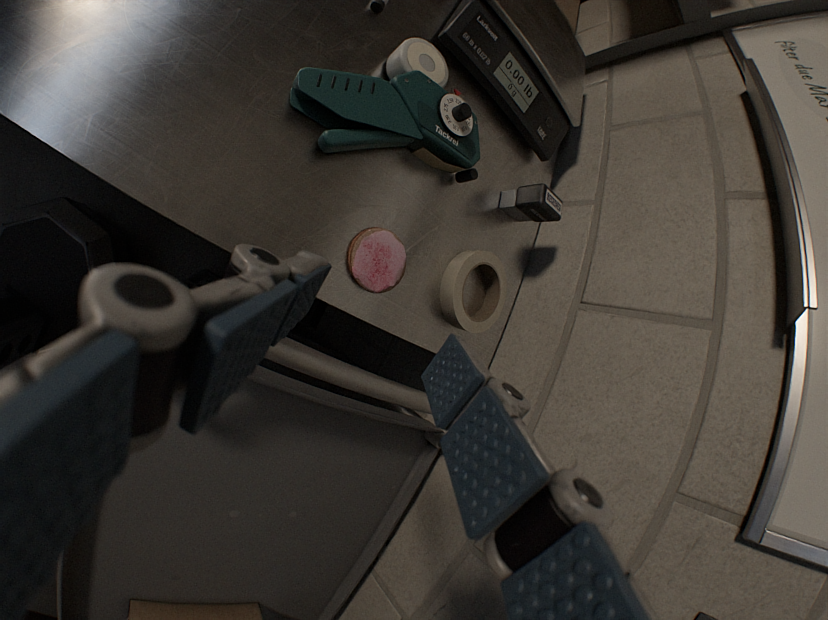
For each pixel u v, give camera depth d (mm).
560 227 459
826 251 115
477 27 297
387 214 302
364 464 350
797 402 109
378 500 371
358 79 226
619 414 265
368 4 255
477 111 368
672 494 177
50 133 115
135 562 170
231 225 216
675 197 306
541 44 339
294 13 213
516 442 53
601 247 381
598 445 266
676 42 359
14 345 316
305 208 252
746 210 214
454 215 357
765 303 173
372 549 360
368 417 347
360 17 253
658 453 210
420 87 260
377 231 287
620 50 449
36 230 409
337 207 269
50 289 446
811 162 135
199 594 211
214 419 241
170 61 162
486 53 319
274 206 235
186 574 206
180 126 180
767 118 168
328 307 1082
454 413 85
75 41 107
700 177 279
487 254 363
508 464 51
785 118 164
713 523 129
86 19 106
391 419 341
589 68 559
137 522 182
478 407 71
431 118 271
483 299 405
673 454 197
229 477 248
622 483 222
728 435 160
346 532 342
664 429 217
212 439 239
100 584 135
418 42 257
